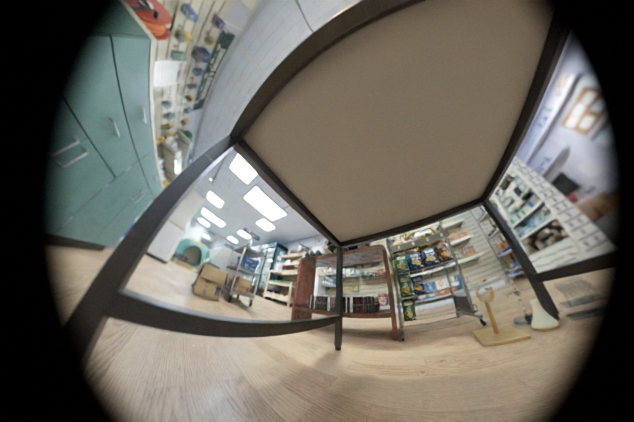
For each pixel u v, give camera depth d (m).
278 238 4.825
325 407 0.151
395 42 0.161
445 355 0.262
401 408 0.120
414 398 0.136
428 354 0.320
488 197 0.439
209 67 0.682
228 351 0.280
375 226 0.801
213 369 0.161
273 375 0.246
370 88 0.260
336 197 0.610
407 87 0.238
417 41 0.145
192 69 0.524
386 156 0.422
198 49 0.388
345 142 0.397
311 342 0.630
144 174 0.386
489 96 0.161
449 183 0.469
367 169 0.475
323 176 0.516
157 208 0.119
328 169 0.488
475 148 0.305
